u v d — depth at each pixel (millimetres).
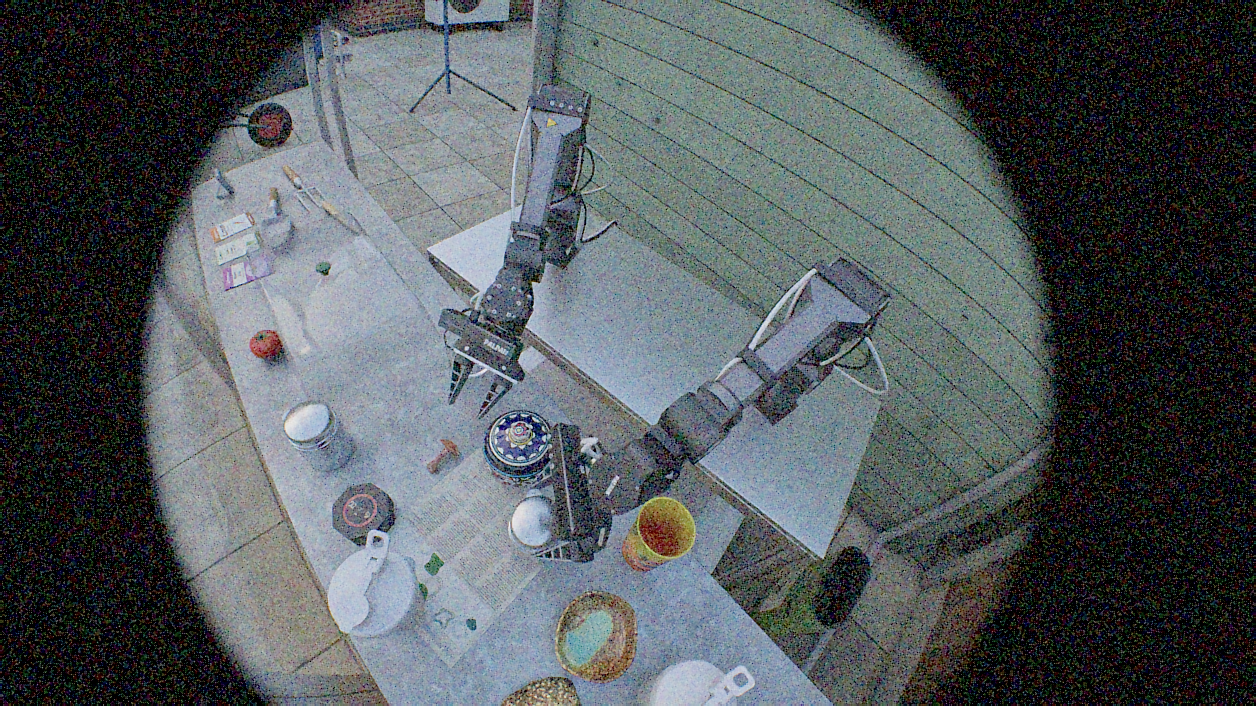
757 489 719
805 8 919
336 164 1101
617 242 1085
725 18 1093
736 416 409
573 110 600
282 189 996
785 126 1147
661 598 582
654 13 1242
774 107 1141
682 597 588
